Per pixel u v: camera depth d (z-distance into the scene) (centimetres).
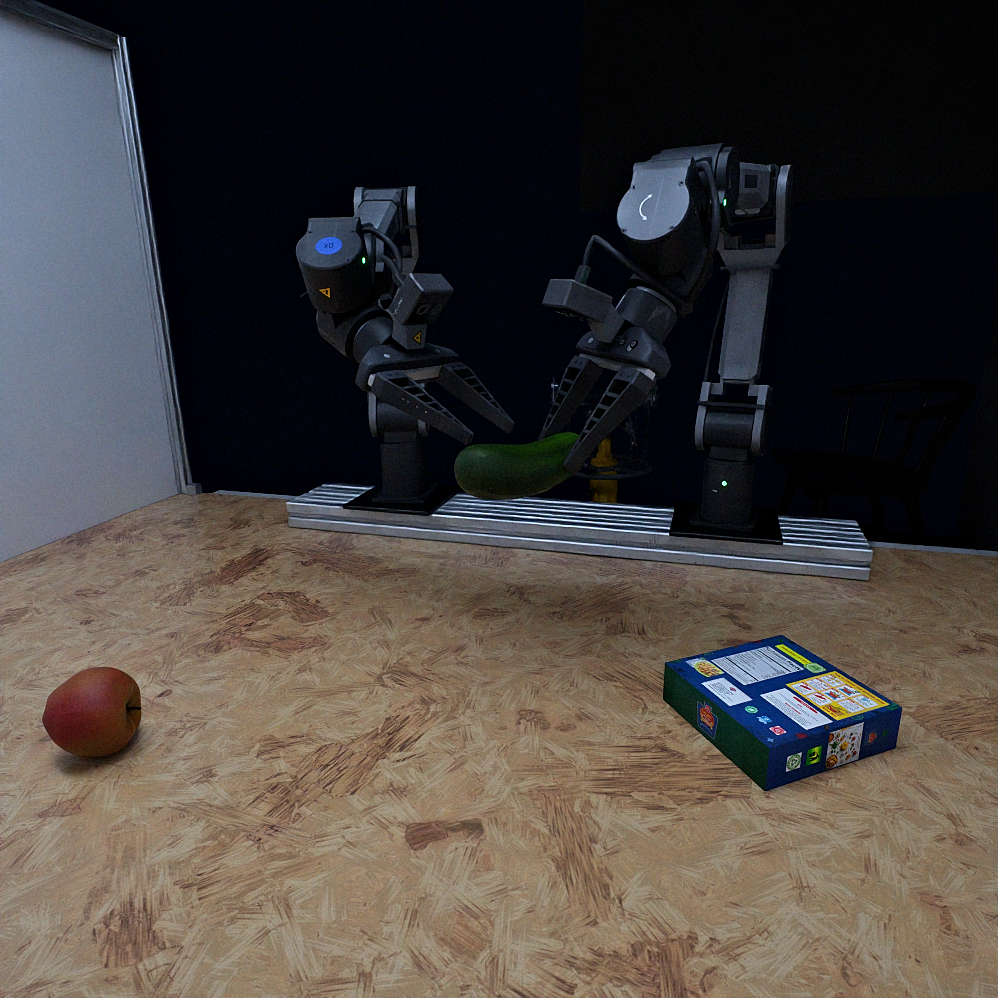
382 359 62.2
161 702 63.2
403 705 62.2
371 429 102.8
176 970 38.3
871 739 53.9
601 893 42.7
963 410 237.7
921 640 71.9
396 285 66.8
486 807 49.8
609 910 41.5
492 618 78.2
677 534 90.6
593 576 89.0
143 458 119.9
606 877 43.8
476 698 63.1
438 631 75.4
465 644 72.6
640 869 44.4
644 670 67.2
